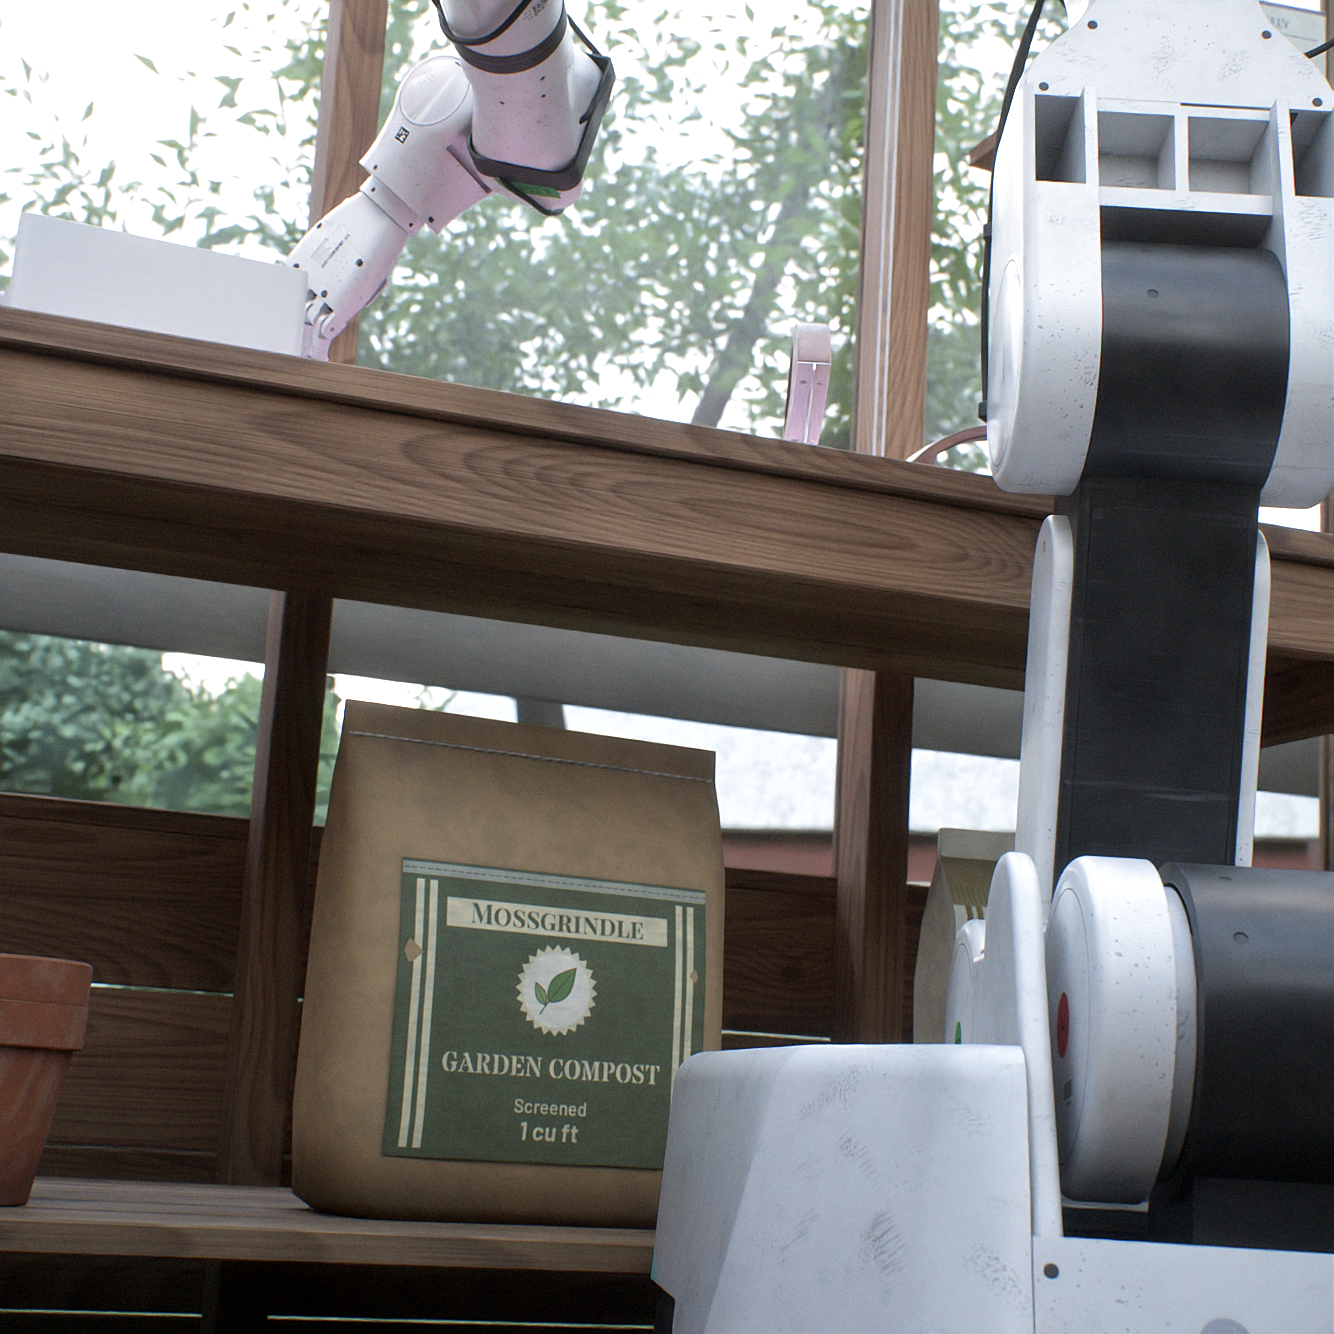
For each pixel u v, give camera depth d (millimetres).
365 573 1917
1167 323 1287
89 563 1944
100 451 1379
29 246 1499
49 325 1369
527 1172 1544
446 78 1654
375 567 1893
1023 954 1010
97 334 1379
